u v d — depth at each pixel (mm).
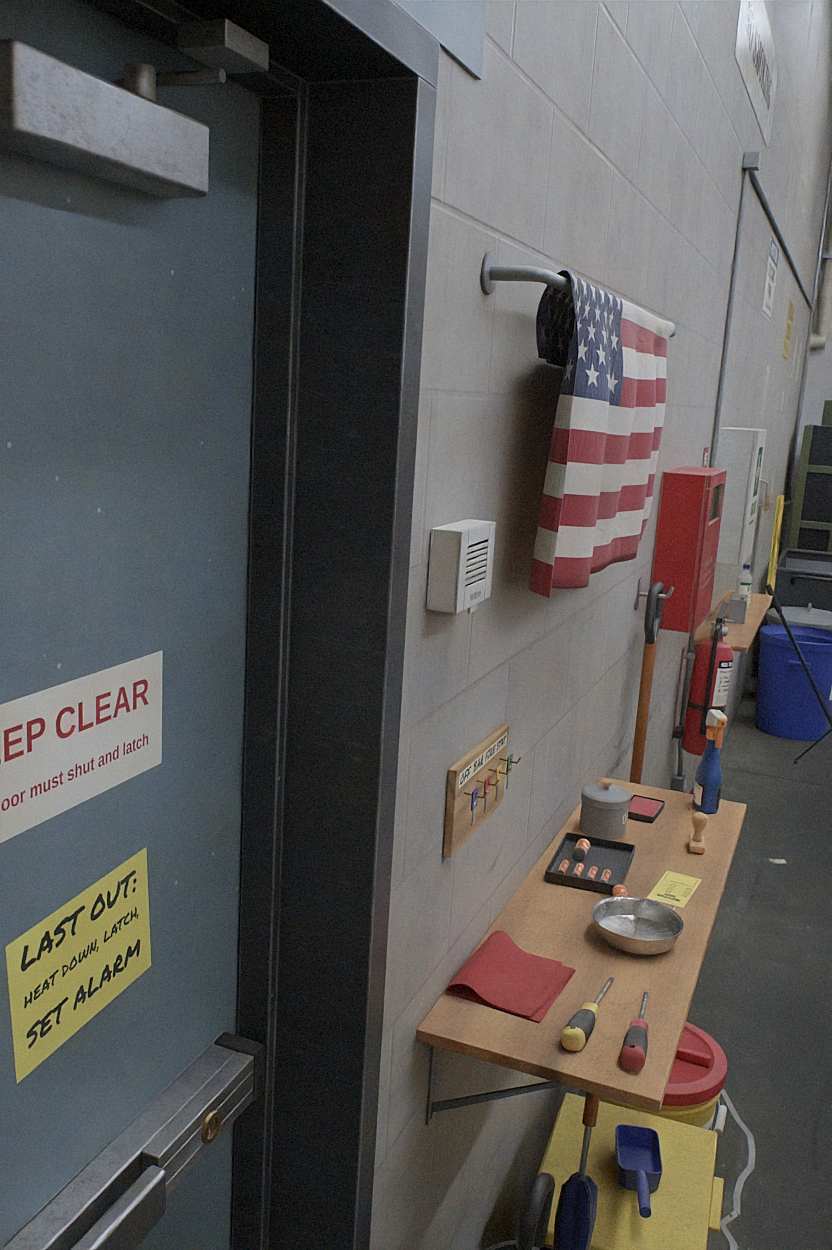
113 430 960
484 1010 1542
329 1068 1306
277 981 1313
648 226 2221
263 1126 1341
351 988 1273
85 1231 1024
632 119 1962
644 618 2850
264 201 1121
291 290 1127
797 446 9148
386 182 1084
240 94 1073
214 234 1064
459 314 1276
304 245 1130
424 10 1060
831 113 7405
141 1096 1152
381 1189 1444
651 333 1949
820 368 8973
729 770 5520
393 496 1141
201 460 1096
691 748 3690
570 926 1803
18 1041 950
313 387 1155
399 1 1007
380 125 1076
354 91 1080
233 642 1203
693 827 2143
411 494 1180
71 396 903
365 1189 1347
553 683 1979
